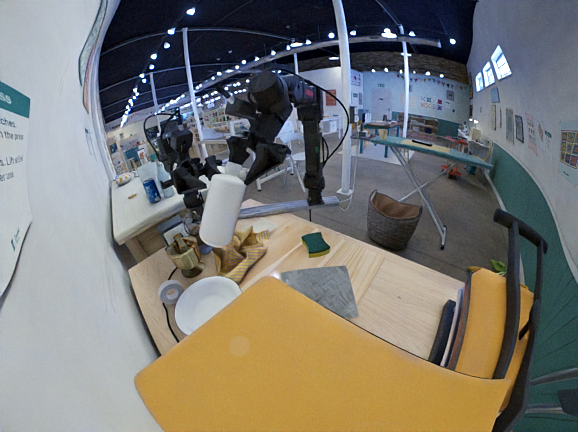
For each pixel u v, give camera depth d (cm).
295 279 51.4
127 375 17.6
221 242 36.4
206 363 6.3
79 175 46.0
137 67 422.0
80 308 16.9
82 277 23.5
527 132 66.2
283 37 526.5
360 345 6.6
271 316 8.2
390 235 156.6
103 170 140.6
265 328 7.7
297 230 70.6
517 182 133.5
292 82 36.1
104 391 8.1
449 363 18.0
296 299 8.8
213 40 453.6
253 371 6.1
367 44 584.6
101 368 12.0
